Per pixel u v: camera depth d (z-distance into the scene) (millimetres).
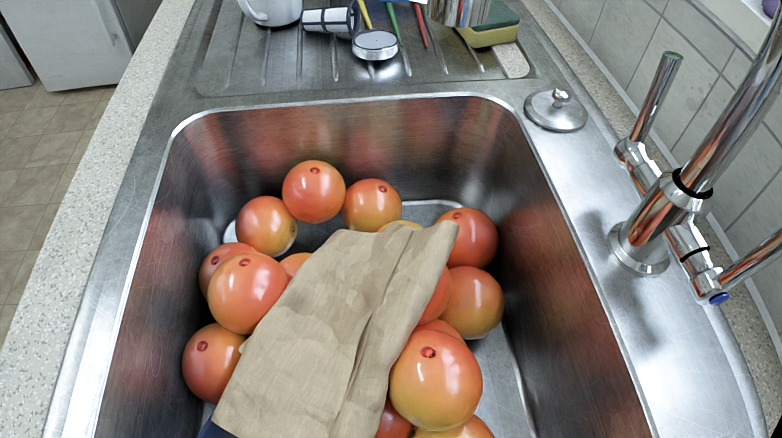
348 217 516
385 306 360
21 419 268
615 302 300
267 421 335
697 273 250
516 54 516
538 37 536
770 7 266
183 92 494
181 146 462
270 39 573
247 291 375
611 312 296
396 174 554
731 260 317
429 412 305
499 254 491
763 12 277
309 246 554
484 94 464
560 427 355
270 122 486
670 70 271
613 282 311
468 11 158
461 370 310
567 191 370
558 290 366
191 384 382
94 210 387
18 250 1492
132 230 367
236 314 375
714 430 236
